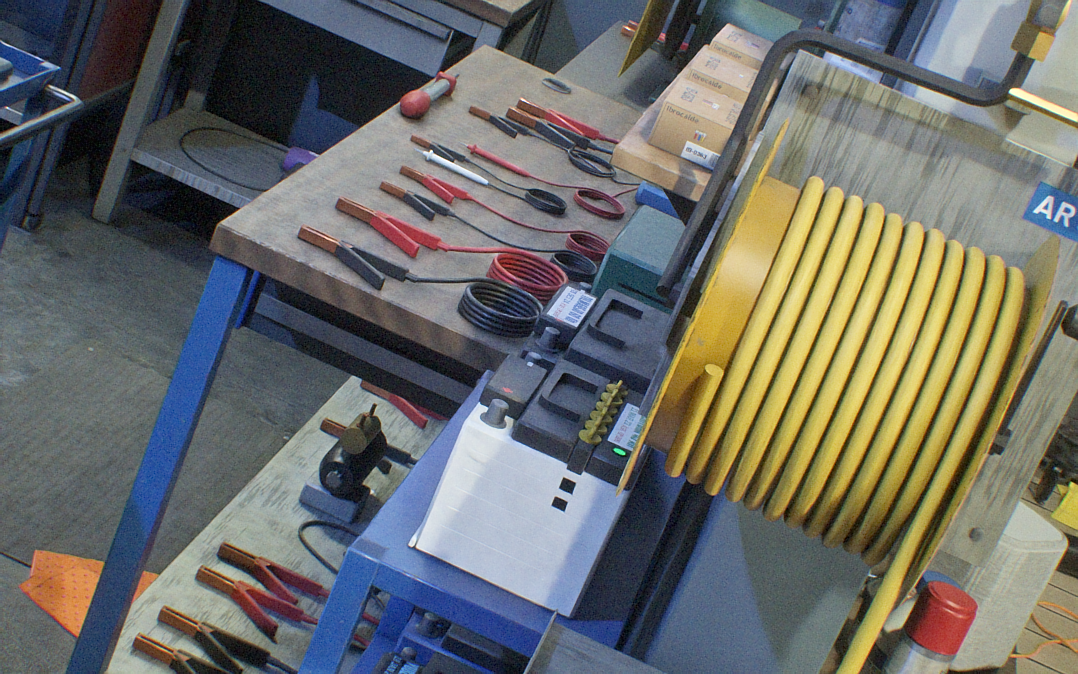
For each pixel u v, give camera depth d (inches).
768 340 65.20
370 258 113.58
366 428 148.37
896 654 84.04
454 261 119.56
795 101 75.79
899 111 75.17
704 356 65.93
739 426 65.90
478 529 86.03
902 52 104.08
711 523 81.72
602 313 98.09
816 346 65.09
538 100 157.62
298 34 214.95
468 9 190.24
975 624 95.76
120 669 122.69
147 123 201.28
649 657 83.07
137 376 175.91
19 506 150.45
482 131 144.84
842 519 66.84
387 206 123.69
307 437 158.94
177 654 124.62
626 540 95.21
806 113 75.83
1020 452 77.65
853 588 80.48
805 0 204.25
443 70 213.04
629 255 109.36
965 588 95.52
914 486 65.30
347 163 128.00
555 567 85.82
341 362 121.45
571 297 99.60
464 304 112.44
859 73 87.12
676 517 111.22
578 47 209.75
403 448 163.45
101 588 119.01
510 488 85.28
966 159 75.17
